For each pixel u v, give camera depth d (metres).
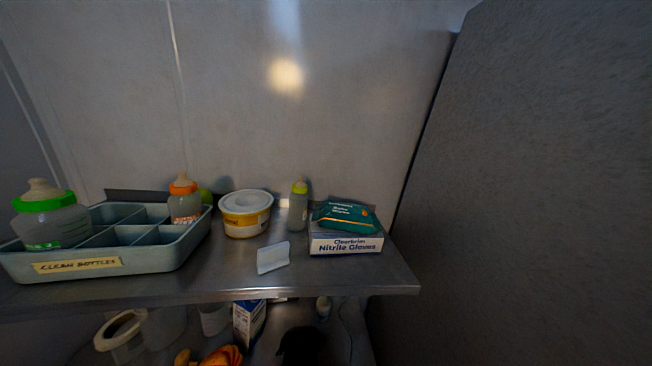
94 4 0.402
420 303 0.497
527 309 0.284
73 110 0.459
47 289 0.308
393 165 0.626
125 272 0.331
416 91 0.546
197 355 0.553
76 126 0.470
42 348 0.520
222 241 0.435
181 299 0.323
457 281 0.394
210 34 0.436
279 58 0.469
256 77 0.477
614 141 0.227
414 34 0.493
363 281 0.388
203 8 0.420
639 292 0.207
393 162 0.621
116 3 0.404
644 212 0.206
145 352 0.551
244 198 0.484
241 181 0.572
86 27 0.412
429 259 0.476
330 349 0.603
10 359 0.474
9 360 0.473
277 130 0.531
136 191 0.537
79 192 0.522
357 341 0.635
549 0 0.303
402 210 0.615
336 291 0.373
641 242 0.207
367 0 0.453
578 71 0.260
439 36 0.503
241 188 0.580
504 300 0.312
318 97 0.514
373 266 0.431
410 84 0.536
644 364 0.205
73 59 0.427
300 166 0.580
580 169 0.246
